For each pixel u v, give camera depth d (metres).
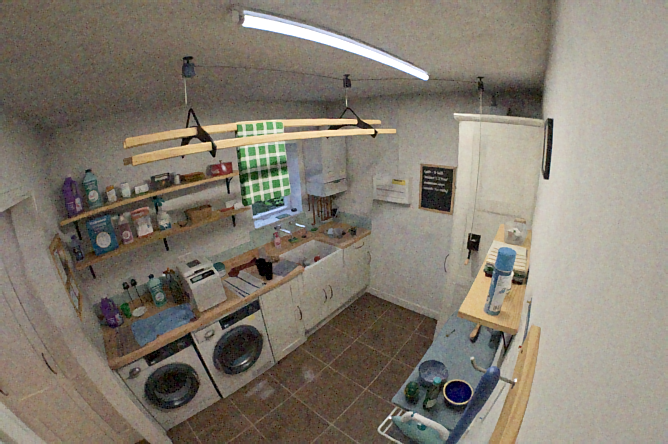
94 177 1.245
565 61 0.316
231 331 1.807
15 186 0.453
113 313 1.411
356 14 0.594
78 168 1.223
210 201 2.124
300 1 0.499
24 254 0.617
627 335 0.067
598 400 0.068
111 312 1.401
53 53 0.295
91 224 1.269
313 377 2.139
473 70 1.150
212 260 2.236
